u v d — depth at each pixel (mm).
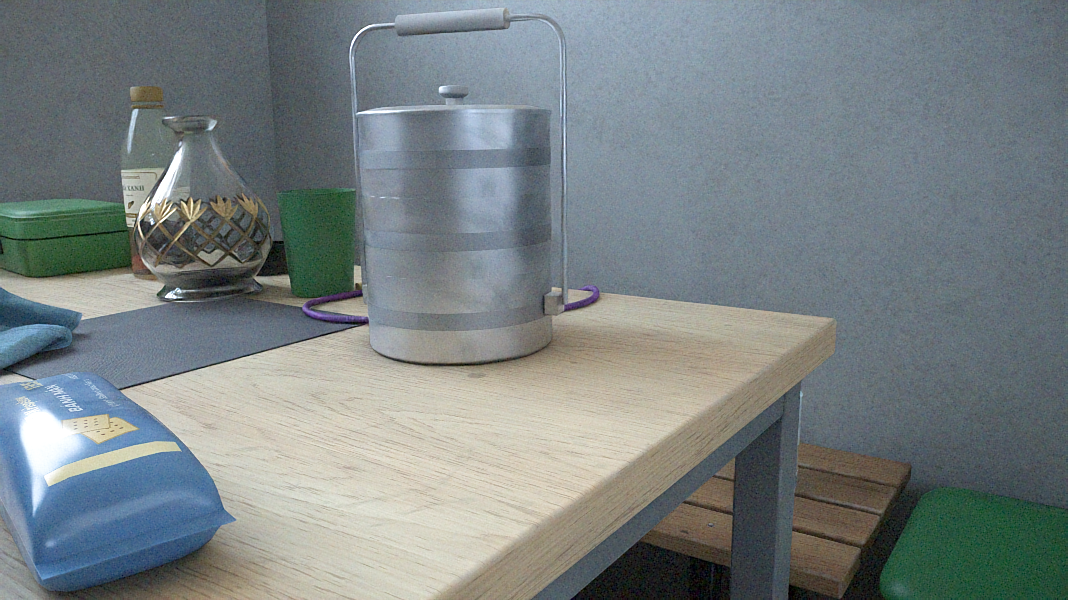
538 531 322
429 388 497
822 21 1118
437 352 541
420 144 514
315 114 1717
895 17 1065
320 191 820
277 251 905
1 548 307
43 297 803
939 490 1027
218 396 488
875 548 1205
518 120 527
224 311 719
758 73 1180
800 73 1147
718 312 691
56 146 1428
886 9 1070
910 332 1125
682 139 1265
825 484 1063
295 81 1734
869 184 1121
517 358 560
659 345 588
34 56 1381
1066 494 1049
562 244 563
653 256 1329
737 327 638
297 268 773
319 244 763
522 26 1392
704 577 946
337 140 1693
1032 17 979
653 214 1315
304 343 609
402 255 535
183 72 1610
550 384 502
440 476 369
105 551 269
